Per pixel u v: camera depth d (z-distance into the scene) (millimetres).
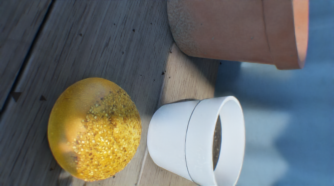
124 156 163
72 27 168
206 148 183
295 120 302
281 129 313
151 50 242
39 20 149
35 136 147
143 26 231
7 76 135
